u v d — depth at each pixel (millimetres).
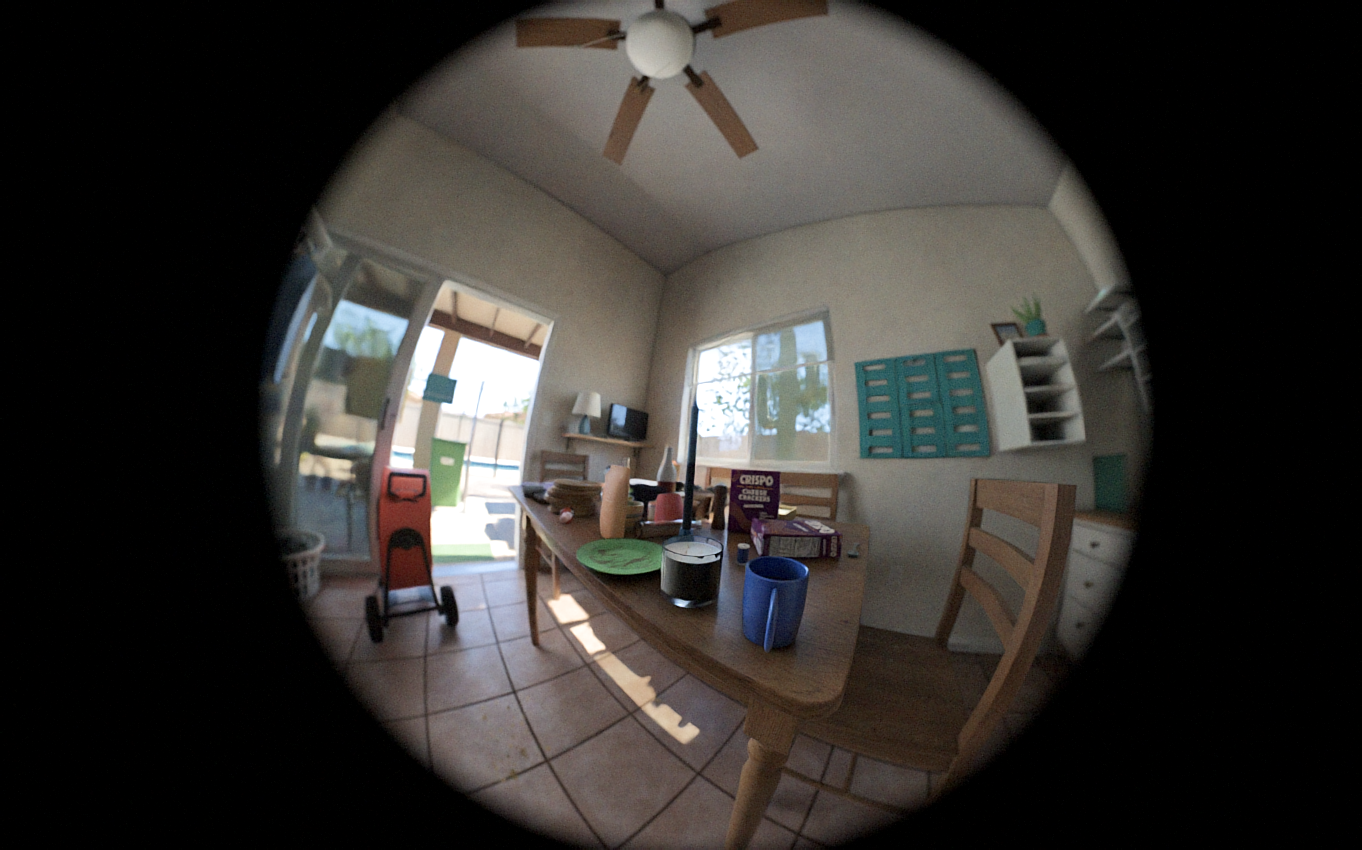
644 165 1372
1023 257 652
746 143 807
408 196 691
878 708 254
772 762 150
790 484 1360
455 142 797
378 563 660
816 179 1215
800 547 510
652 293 2623
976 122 390
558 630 885
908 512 982
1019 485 266
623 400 2278
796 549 509
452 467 2171
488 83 510
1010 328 705
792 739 147
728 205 1679
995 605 235
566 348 1824
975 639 579
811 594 342
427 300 979
